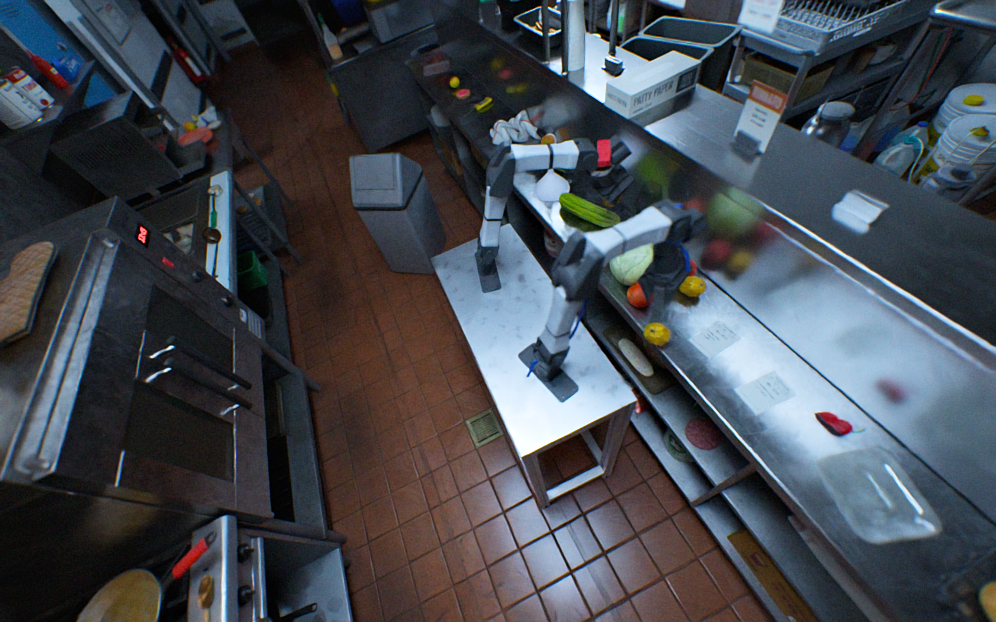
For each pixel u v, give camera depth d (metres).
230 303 1.596
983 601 0.689
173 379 1.130
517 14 1.818
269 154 4.334
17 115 1.876
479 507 1.800
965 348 0.678
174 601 0.982
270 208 3.208
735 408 0.978
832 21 2.062
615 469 1.775
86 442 0.814
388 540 1.798
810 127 1.211
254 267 2.580
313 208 3.526
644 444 1.811
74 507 0.821
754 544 1.239
